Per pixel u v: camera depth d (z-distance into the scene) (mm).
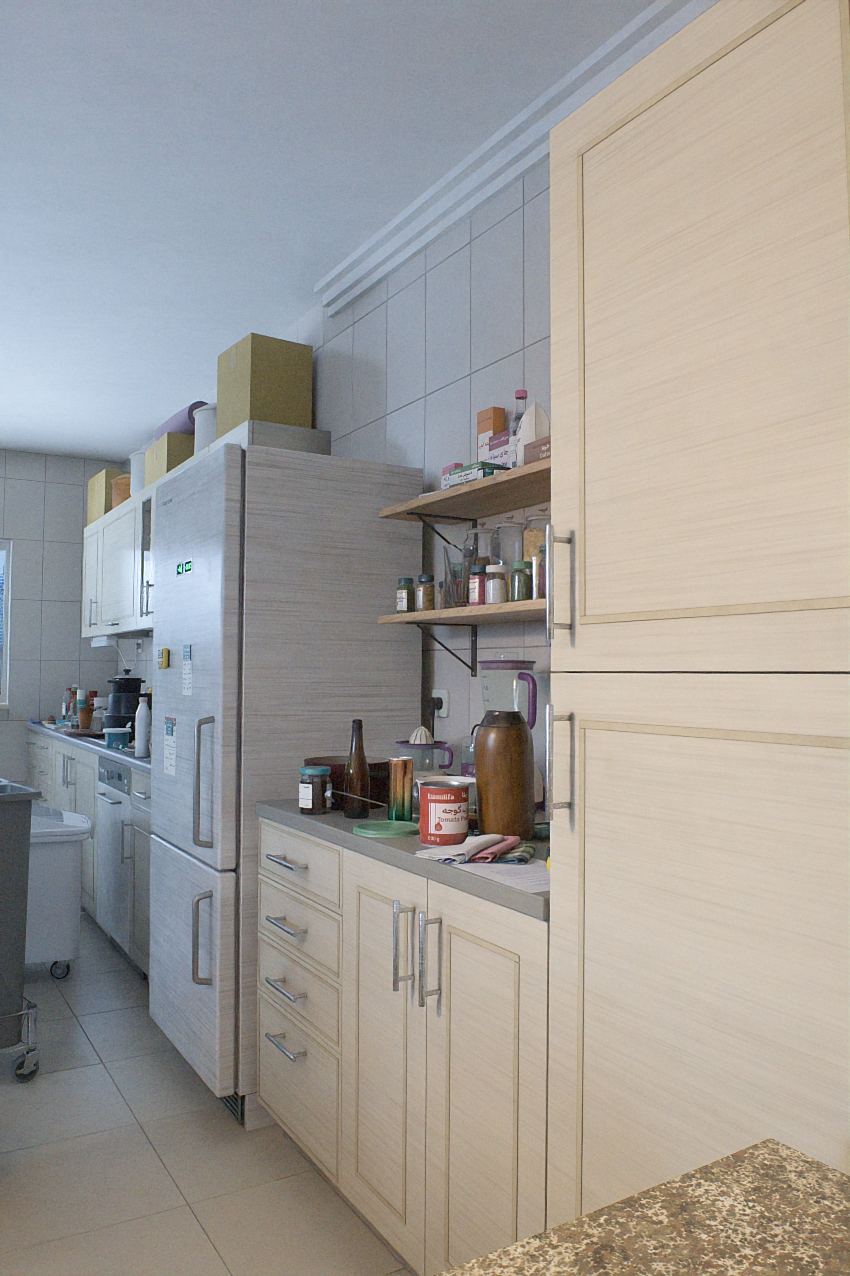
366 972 1883
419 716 2757
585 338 1350
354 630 2654
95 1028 3141
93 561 5550
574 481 1364
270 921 2217
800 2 1031
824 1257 729
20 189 2737
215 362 4322
